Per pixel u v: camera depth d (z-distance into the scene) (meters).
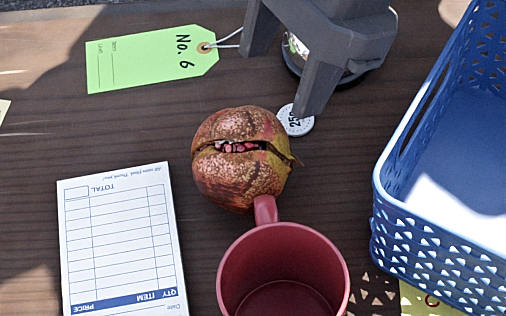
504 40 0.640
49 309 0.533
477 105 0.598
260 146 0.515
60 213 0.562
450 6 0.664
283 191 0.574
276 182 0.520
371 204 0.564
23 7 1.702
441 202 0.554
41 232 0.567
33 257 0.556
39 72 0.650
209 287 0.536
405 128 0.469
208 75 0.637
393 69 0.630
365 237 0.550
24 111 0.628
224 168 0.506
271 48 0.649
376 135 0.596
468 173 0.566
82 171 0.593
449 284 0.491
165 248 0.542
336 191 0.571
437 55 0.635
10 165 0.600
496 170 0.566
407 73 0.627
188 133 0.607
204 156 0.514
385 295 0.525
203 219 0.565
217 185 0.513
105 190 0.570
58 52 0.660
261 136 0.509
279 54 0.645
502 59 0.629
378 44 0.399
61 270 0.537
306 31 0.404
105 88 0.635
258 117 0.517
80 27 0.675
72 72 0.647
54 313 0.531
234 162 0.503
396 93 0.616
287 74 0.633
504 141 0.579
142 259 0.538
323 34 0.393
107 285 0.529
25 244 0.562
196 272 0.543
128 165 0.594
